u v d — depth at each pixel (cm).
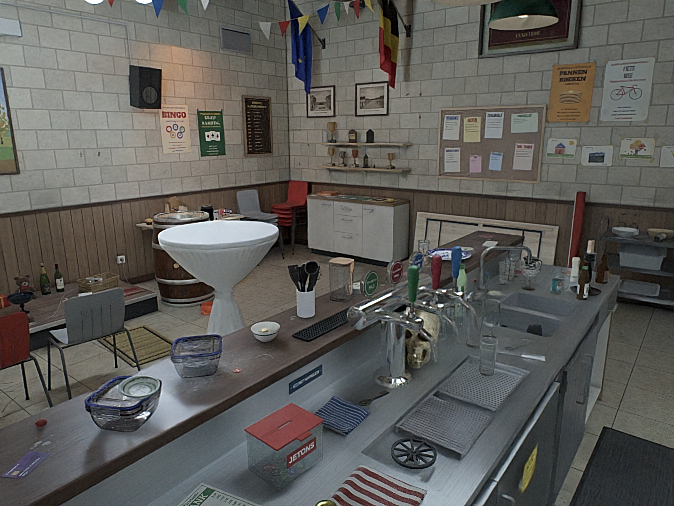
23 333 284.6
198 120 633.4
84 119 519.9
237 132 688.0
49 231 506.9
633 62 475.2
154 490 121.1
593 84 500.1
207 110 642.6
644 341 422.5
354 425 150.9
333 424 150.1
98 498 109.2
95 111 528.2
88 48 513.2
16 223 481.6
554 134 531.9
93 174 535.7
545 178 546.5
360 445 142.4
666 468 262.7
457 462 139.5
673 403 326.2
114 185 556.6
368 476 128.2
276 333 170.5
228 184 688.1
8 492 99.7
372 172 687.7
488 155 579.8
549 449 187.1
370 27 645.2
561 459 226.4
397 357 175.3
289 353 161.8
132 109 560.8
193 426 126.7
